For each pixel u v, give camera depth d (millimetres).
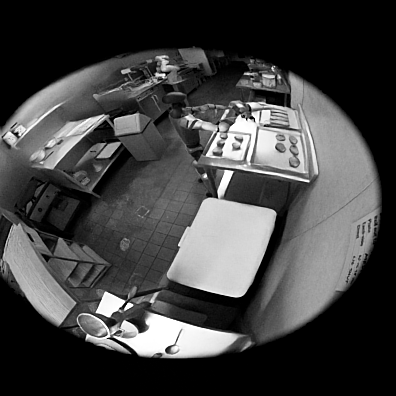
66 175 1670
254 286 1254
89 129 1698
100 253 1831
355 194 304
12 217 1388
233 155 966
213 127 877
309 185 784
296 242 769
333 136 460
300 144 897
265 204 1434
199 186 1971
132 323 566
